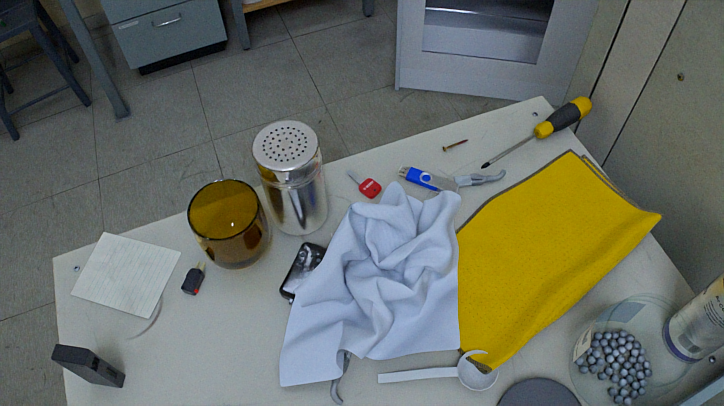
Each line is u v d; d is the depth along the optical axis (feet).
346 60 7.004
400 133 6.252
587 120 2.390
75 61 7.186
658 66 1.842
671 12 1.691
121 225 5.605
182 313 1.816
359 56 7.045
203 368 1.704
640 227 1.885
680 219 1.992
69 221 5.648
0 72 6.548
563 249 1.913
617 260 1.838
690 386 1.616
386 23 7.445
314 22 7.497
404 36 5.987
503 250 1.919
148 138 6.313
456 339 1.605
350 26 7.422
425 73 6.428
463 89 6.542
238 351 1.737
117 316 1.809
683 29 1.663
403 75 6.517
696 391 1.529
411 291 1.595
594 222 1.975
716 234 1.821
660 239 2.148
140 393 1.653
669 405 1.586
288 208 1.818
